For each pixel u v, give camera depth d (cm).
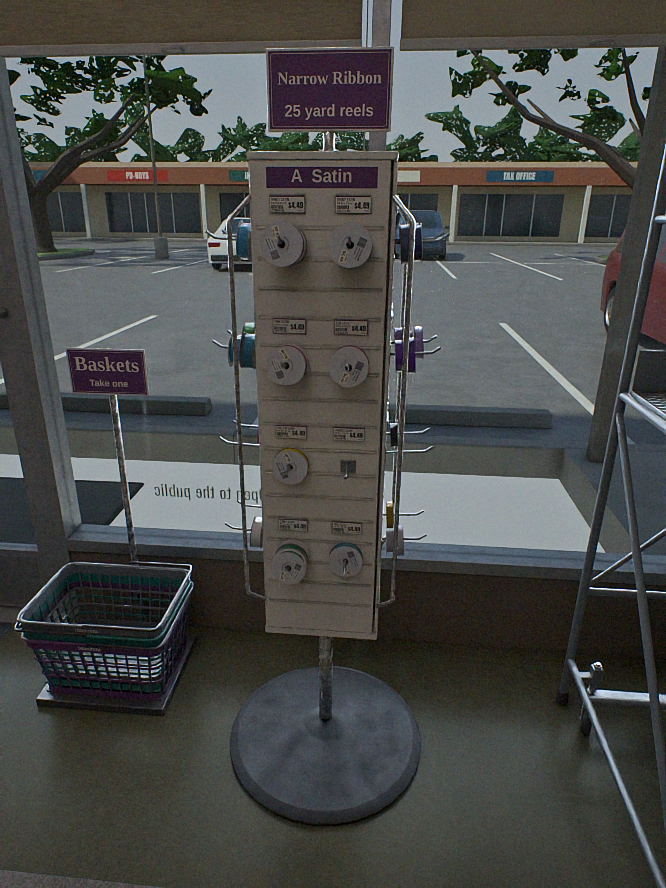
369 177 104.2
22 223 173.9
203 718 176.3
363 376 111.8
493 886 132.7
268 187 106.4
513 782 157.1
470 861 137.8
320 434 122.6
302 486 127.3
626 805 131.9
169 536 208.1
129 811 148.7
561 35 143.0
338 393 119.1
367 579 134.2
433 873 135.2
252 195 107.2
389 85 110.2
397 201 104.5
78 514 213.4
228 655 201.5
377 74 109.8
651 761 163.4
